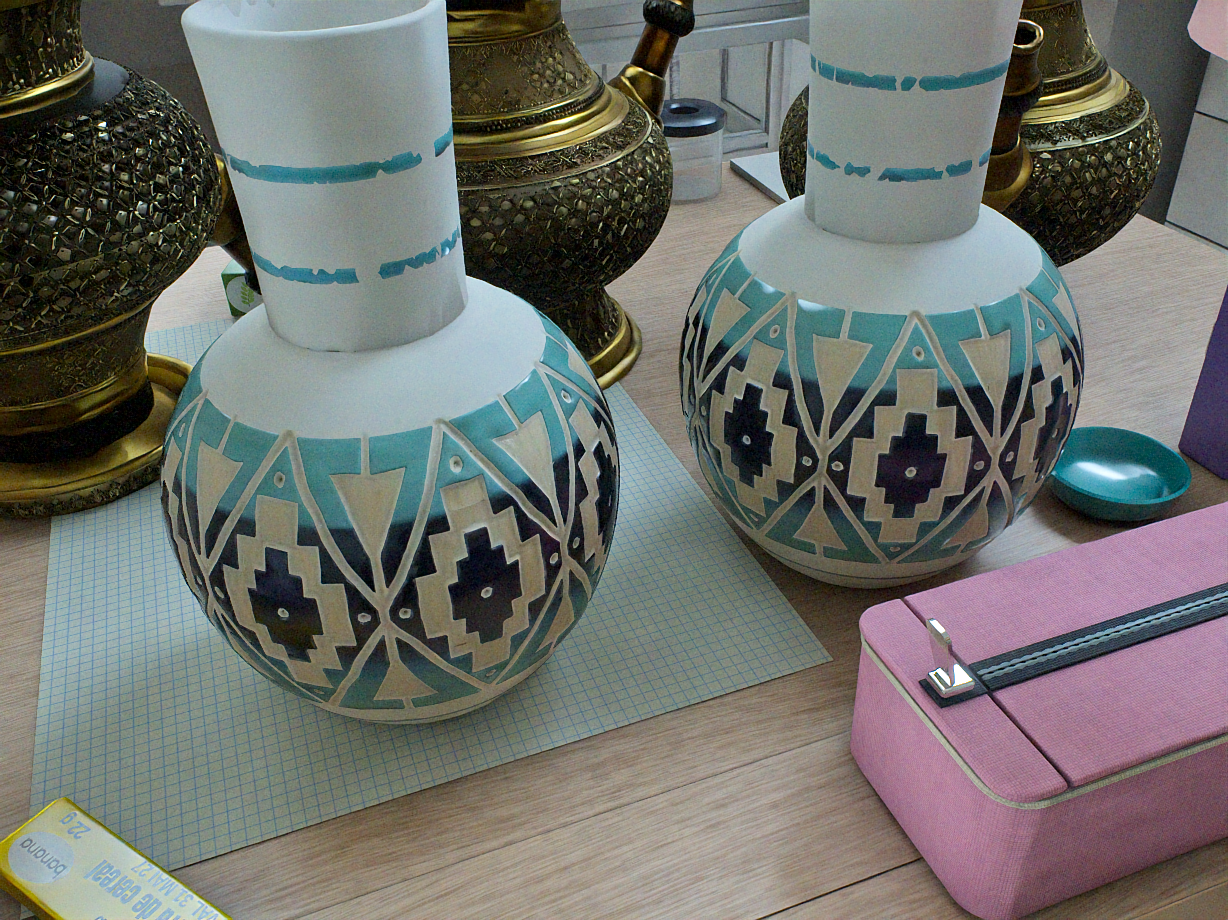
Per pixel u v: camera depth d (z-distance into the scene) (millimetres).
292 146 306
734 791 394
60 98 471
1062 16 558
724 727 419
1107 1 1900
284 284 336
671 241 798
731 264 434
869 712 376
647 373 642
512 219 526
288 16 345
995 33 364
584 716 424
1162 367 628
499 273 539
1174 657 352
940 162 384
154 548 520
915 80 367
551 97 548
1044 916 351
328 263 327
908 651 357
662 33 620
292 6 345
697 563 497
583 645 456
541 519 354
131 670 454
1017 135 518
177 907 347
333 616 342
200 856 379
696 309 449
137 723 430
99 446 552
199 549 351
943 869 353
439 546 337
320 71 294
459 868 372
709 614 469
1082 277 726
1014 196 539
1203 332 660
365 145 309
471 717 426
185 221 493
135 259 472
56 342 493
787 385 400
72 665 457
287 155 308
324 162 309
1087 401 601
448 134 334
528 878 368
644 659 448
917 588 480
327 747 416
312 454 331
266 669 373
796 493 418
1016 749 323
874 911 354
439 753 412
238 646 377
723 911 356
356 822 389
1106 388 612
